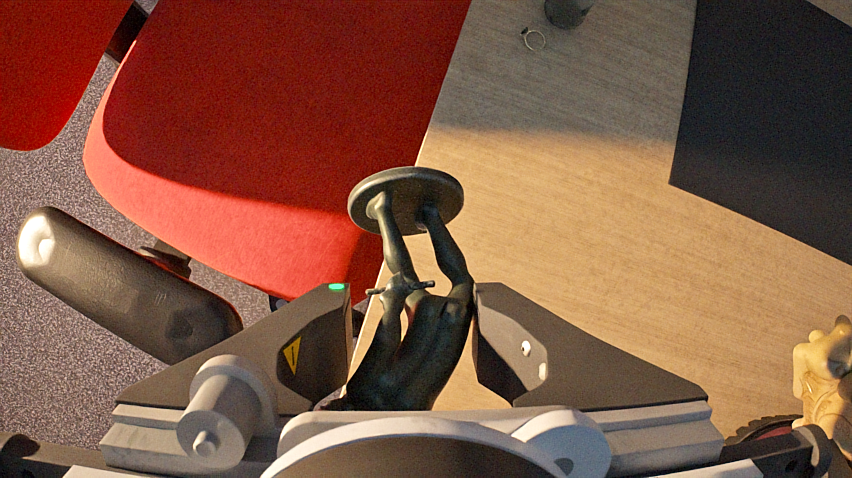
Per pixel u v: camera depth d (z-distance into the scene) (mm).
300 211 631
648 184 459
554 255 448
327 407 152
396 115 659
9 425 1064
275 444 93
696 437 93
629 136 463
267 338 132
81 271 416
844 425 197
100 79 1165
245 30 650
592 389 109
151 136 628
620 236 453
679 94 471
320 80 650
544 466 71
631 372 115
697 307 452
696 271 455
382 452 65
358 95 651
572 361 122
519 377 144
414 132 670
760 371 450
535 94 461
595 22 472
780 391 450
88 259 417
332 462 65
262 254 625
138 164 624
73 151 1144
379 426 71
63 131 1146
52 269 414
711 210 461
